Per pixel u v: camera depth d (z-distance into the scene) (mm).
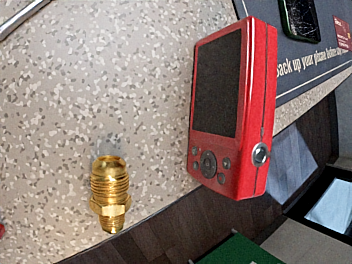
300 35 174
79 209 111
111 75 113
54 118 101
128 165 123
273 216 1709
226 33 103
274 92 97
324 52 216
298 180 1836
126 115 119
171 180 137
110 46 110
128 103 119
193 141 133
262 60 92
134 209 127
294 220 1639
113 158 112
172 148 135
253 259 1114
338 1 245
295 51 184
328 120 2044
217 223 1389
